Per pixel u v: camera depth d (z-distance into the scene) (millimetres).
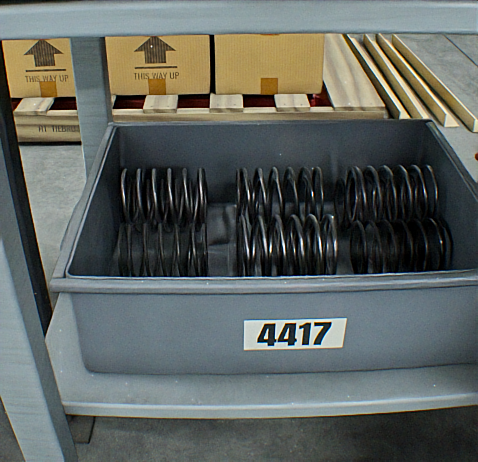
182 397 640
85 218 706
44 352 576
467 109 1998
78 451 884
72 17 403
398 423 909
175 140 938
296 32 404
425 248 762
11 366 543
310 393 637
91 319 633
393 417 921
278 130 925
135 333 640
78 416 941
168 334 639
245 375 666
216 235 911
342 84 1917
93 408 635
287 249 764
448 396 617
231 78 1842
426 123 905
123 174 825
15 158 732
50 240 1412
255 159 948
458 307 613
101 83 924
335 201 942
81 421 931
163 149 946
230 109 1780
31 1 410
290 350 645
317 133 925
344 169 951
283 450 878
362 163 945
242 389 648
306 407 624
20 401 567
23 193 759
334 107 1767
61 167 1730
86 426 922
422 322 623
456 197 777
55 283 600
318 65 1812
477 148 1752
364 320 623
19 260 519
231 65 1824
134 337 643
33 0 412
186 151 946
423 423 903
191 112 1794
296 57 1803
